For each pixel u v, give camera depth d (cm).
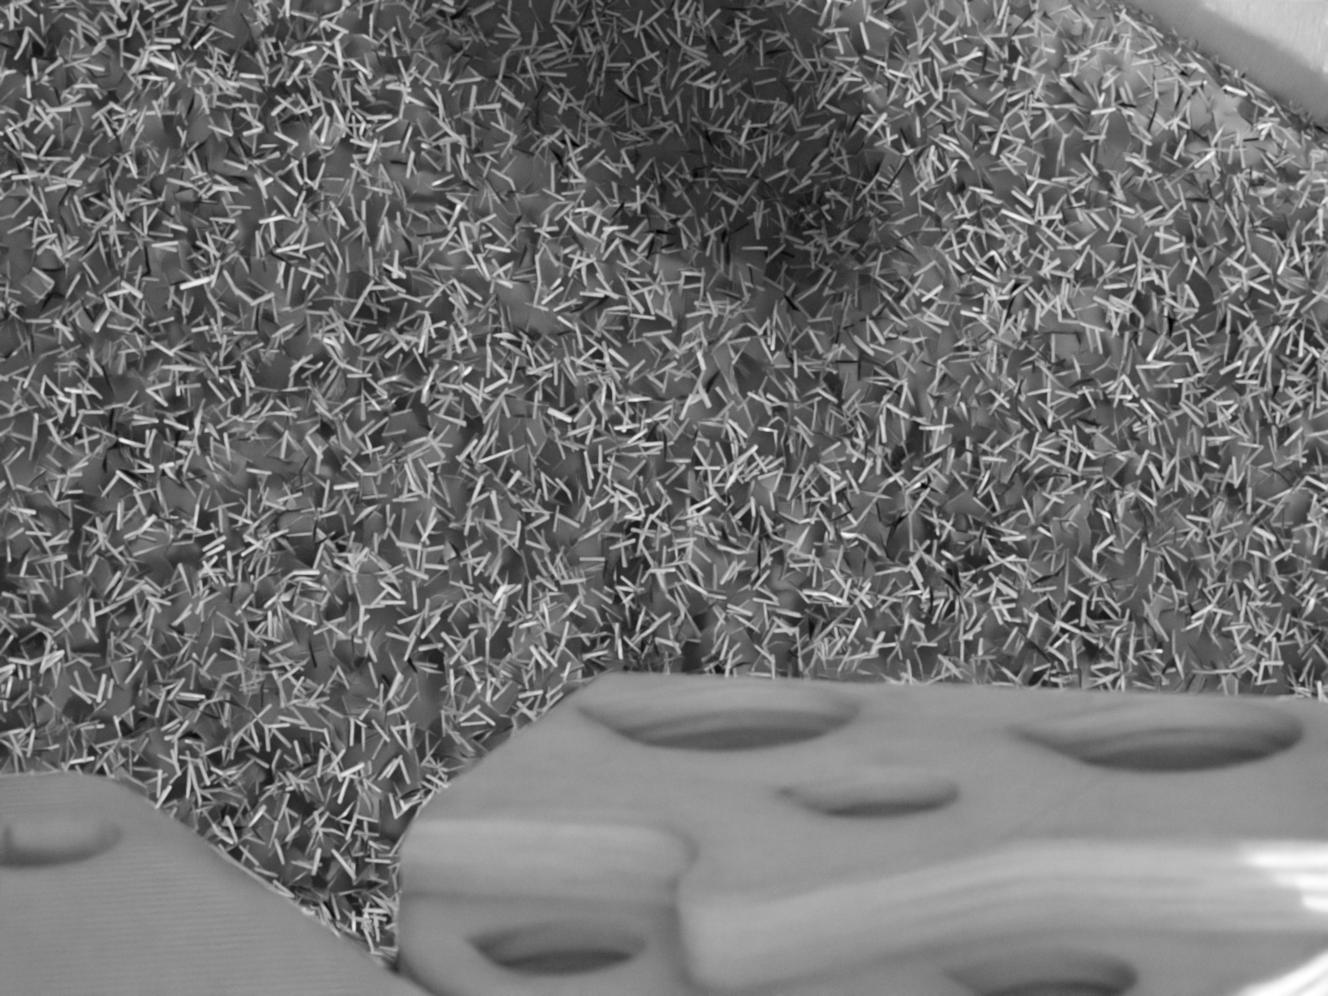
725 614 17.4
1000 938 7.1
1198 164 17.6
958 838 7.2
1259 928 7.1
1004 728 7.9
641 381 17.3
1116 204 17.5
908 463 17.5
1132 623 17.5
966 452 17.4
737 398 17.4
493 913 7.5
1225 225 17.7
